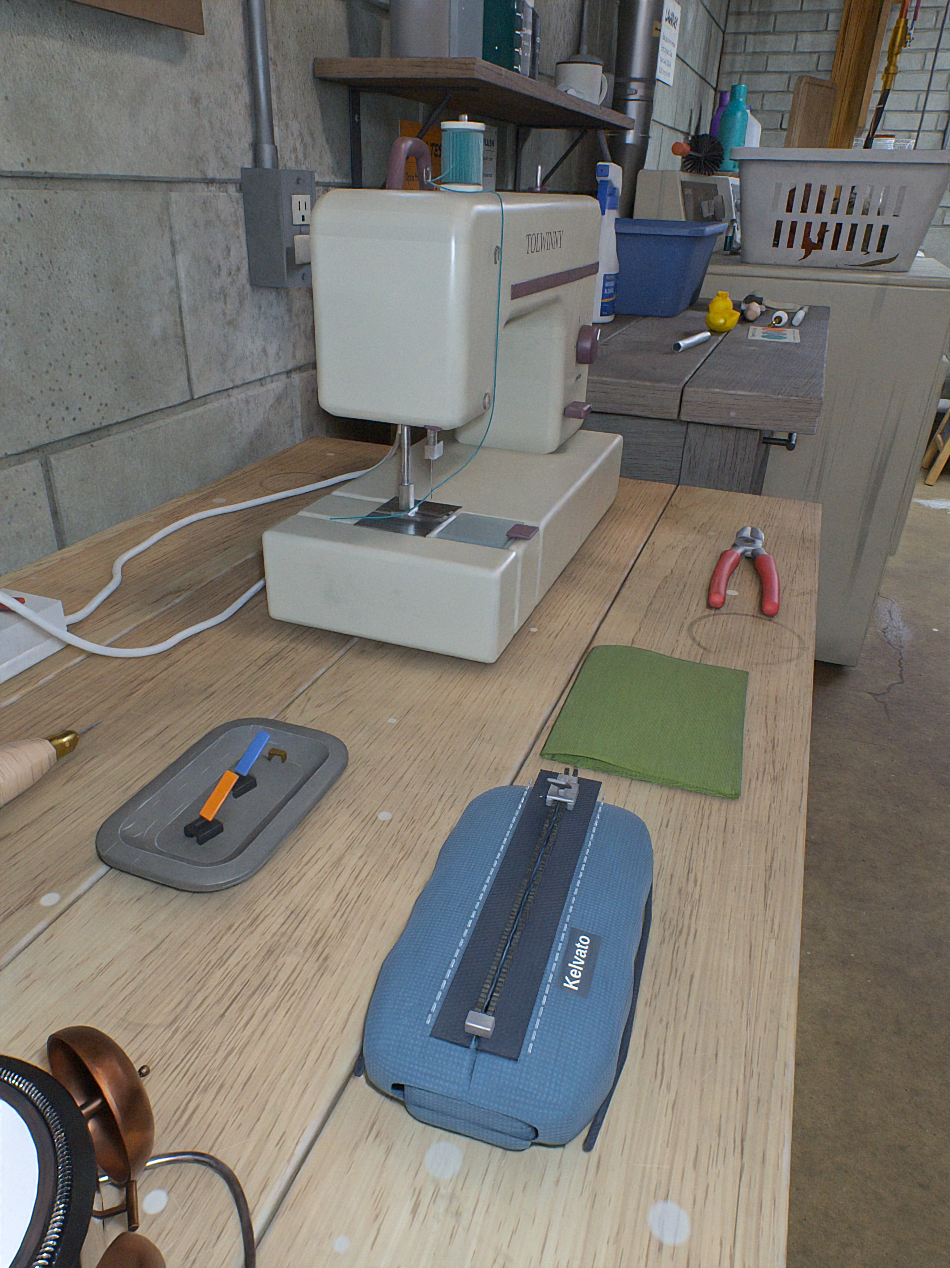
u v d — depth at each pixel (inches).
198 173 33.86
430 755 19.68
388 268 20.48
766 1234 10.89
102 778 18.54
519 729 20.74
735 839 17.47
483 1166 11.50
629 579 29.00
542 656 24.02
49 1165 9.08
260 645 24.03
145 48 30.20
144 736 19.96
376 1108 12.16
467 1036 11.31
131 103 30.07
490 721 21.01
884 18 79.06
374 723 20.76
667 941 15.03
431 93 44.45
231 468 39.30
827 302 72.66
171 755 19.35
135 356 32.51
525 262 23.88
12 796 17.37
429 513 24.82
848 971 52.82
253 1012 13.48
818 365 44.03
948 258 149.53
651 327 54.40
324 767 18.22
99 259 30.09
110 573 27.99
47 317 28.51
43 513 29.75
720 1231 10.89
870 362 73.45
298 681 22.38
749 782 19.19
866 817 66.00
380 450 41.91
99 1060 10.17
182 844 16.56
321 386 22.48
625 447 43.05
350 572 23.13
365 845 16.94
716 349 47.54
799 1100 45.20
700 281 65.52
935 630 95.22
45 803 17.75
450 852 14.64
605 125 62.15
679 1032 13.42
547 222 25.05
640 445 42.76
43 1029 13.11
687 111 129.51
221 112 34.44
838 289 71.99
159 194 32.22
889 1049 48.11
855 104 89.50
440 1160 11.55
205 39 32.85
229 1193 11.10
